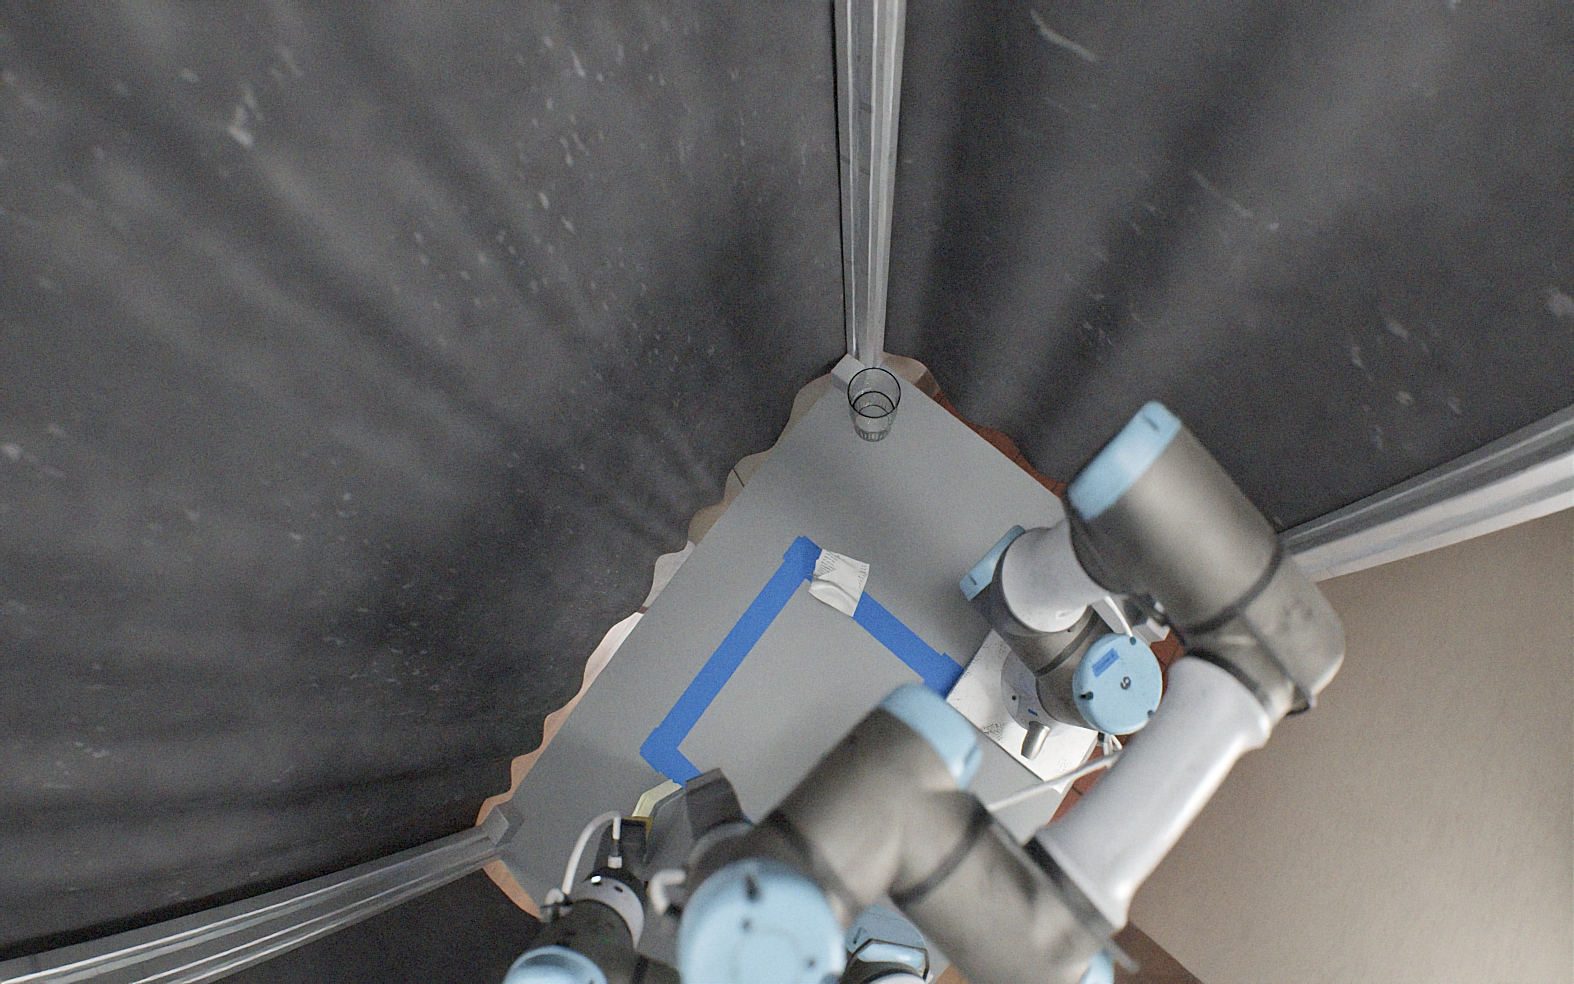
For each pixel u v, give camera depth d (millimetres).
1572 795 300
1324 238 241
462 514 306
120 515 107
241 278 127
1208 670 218
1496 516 205
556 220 248
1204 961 692
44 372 64
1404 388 250
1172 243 315
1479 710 489
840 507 678
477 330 249
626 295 339
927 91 360
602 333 332
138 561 118
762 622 638
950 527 674
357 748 303
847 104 349
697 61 248
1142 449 225
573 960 206
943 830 198
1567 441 151
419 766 375
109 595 108
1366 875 525
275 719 225
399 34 122
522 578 407
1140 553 240
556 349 321
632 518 519
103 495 98
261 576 185
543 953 203
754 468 782
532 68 181
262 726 217
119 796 120
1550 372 160
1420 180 174
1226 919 716
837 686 619
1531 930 270
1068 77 270
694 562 656
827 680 621
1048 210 369
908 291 606
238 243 119
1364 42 144
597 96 219
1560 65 86
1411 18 122
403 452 241
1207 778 201
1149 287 358
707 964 140
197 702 167
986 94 331
